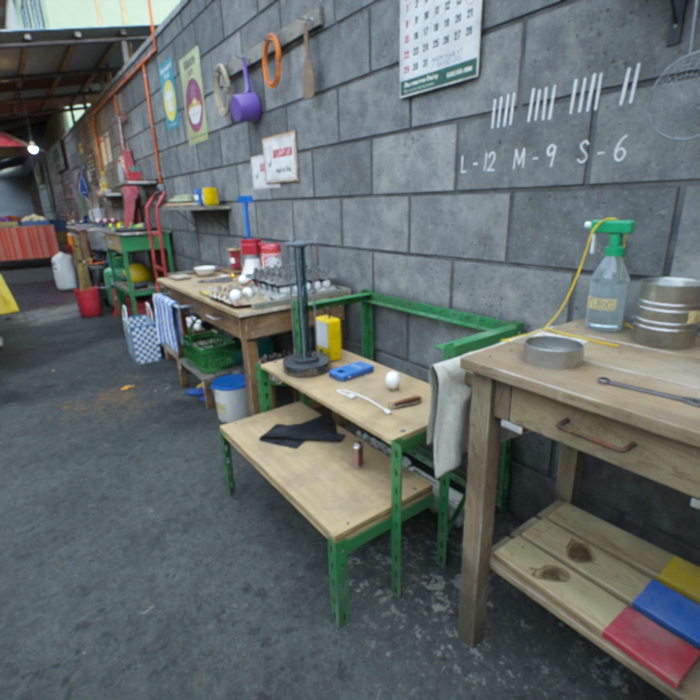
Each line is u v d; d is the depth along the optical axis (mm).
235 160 2563
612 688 955
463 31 1242
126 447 1976
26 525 1505
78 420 2243
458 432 963
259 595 1208
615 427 684
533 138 1162
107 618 1154
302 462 1328
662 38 909
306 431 1497
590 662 1009
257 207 2466
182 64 2884
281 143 2117
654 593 894
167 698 962
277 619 1137
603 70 1004
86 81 5428
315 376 1470
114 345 3453
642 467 665
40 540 1435
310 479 1246
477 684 971
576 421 733
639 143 978
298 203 2124
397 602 1175
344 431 1500
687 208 933
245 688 977
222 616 1150
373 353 1898
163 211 3870
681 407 633
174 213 3639
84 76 5286
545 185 1162
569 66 1059
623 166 1012
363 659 1031
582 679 975
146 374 2833
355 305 1927
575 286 1159
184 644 1080
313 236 2079
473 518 953
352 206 1808
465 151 1333
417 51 1379
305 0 1780
